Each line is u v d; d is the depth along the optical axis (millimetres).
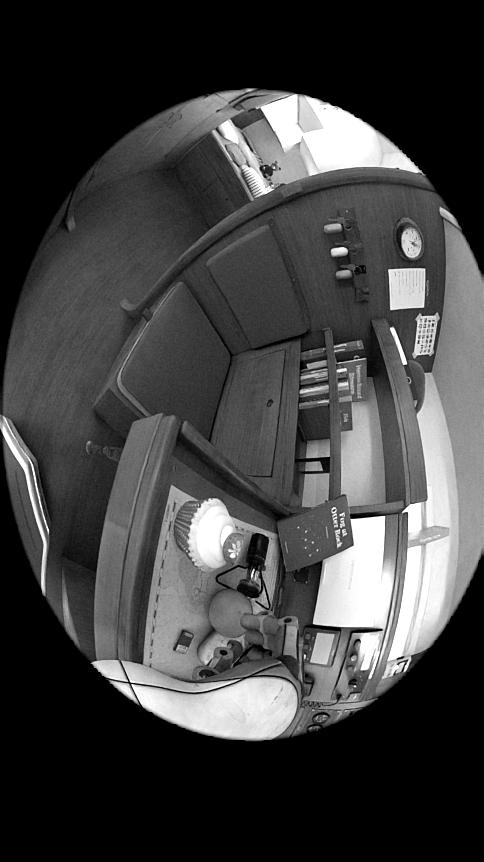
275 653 64
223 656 90
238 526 283
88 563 456
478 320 159
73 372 524
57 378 441
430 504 401
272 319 685
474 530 169
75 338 520
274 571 389
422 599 255
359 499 611
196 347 680
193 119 357
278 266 523
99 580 125
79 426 553
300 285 597
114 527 150
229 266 552
